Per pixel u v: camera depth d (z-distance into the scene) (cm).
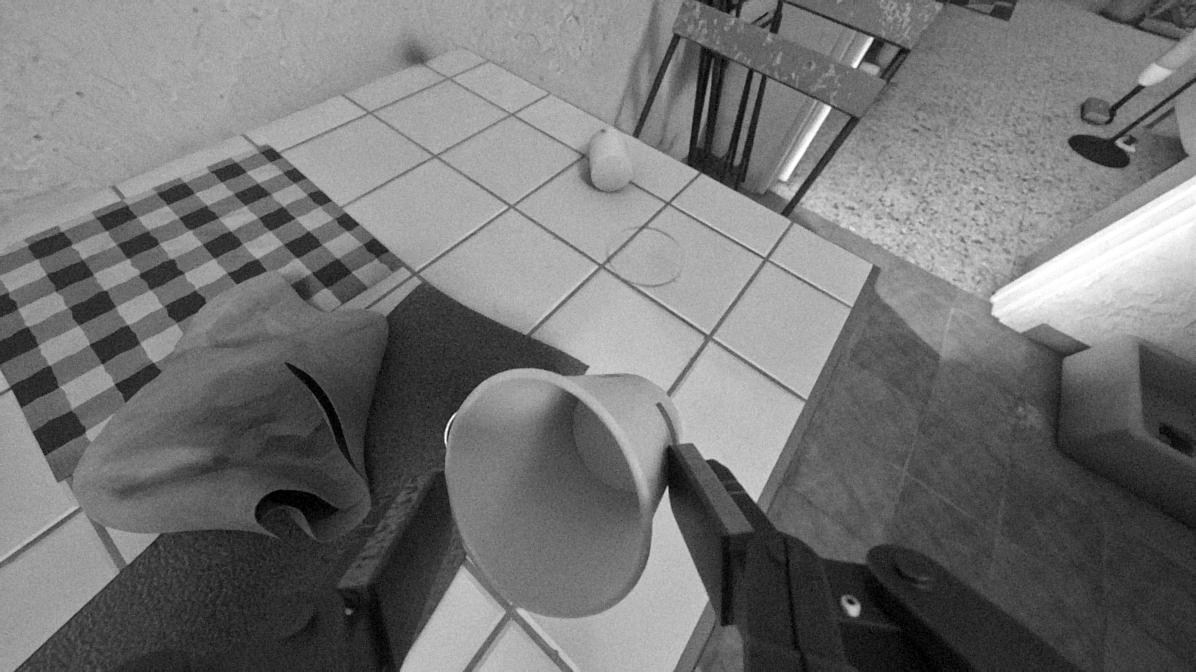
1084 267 106.7
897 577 5.8
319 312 25.9
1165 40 293.4
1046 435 107.5
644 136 111.9
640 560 7.6
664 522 21.6
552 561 10.4
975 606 5.2
